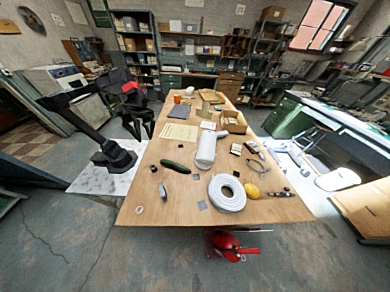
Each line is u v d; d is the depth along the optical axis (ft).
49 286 2.138
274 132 6.510
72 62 5.904
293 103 5.305
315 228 3.247
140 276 2.402
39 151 5.000
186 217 1.261
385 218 2.488
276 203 1.424
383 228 2.501
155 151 2.030
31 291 2.044
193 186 1.555
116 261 2.556
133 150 2.369
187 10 6.458
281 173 1.797
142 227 3.116
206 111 2.919
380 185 2.628
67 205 3.393
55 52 5.028
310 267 2.586
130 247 2.772
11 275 2.163
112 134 6.263
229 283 2.385
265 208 1.372
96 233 2.932
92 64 6.585
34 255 2.469
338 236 3.083
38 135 5.866
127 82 0.904
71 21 5.626
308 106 4.623
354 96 7.159
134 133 0.992
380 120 3.404
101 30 7.052
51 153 4.955
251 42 7.662
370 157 3.826
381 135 2.695
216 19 6.767
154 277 2.405
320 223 3.353
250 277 2.463
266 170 1.797
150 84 9.395
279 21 5.938
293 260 2.693
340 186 3.768
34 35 4.177
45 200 3.442
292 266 2.607
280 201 1.445
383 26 5.473
